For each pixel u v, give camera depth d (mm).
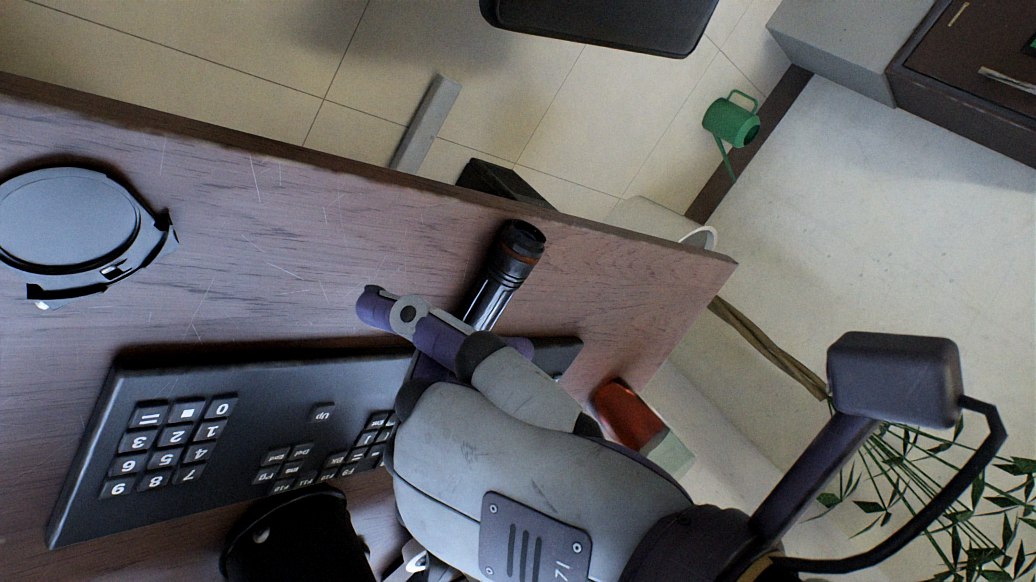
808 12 1806
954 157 1803
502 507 182
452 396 205
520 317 512
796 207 2099
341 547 423
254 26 939
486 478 186
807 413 1978
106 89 865
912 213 1857
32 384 268
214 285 296
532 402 197
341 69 1075
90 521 322
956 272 1759
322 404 386
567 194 1774
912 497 1752
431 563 599
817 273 2020
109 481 309
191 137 247
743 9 1765
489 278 409
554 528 173
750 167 2234
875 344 135
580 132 1631
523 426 192
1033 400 1602
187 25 880
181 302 290
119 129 227
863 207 1953
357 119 1160
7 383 260
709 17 923
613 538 167
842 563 138
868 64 1669
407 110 1222
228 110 993
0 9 742
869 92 1902
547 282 505
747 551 151
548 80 1428
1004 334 1663
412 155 1253
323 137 1137
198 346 313
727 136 1947
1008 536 1463
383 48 1102
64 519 310
